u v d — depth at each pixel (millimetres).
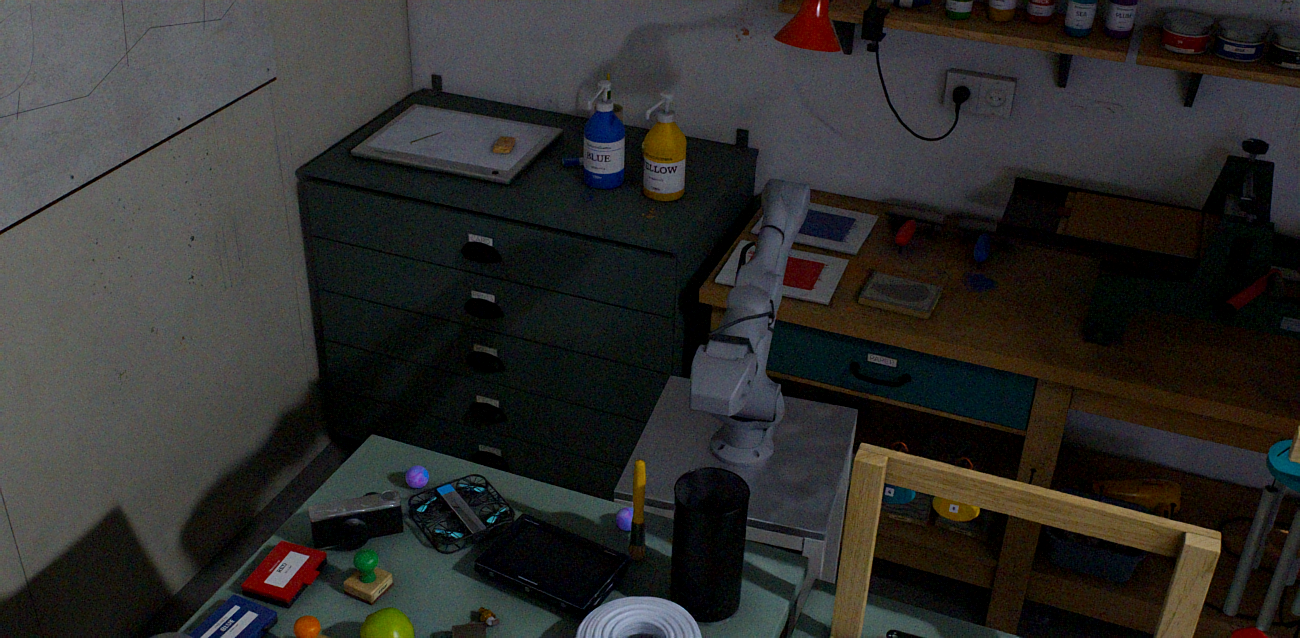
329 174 3130
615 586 1900
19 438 2535
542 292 3039
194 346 2973
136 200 2694
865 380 2789
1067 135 2975
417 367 3308
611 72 3351
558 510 2048
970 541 3001
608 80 3262
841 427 2308
